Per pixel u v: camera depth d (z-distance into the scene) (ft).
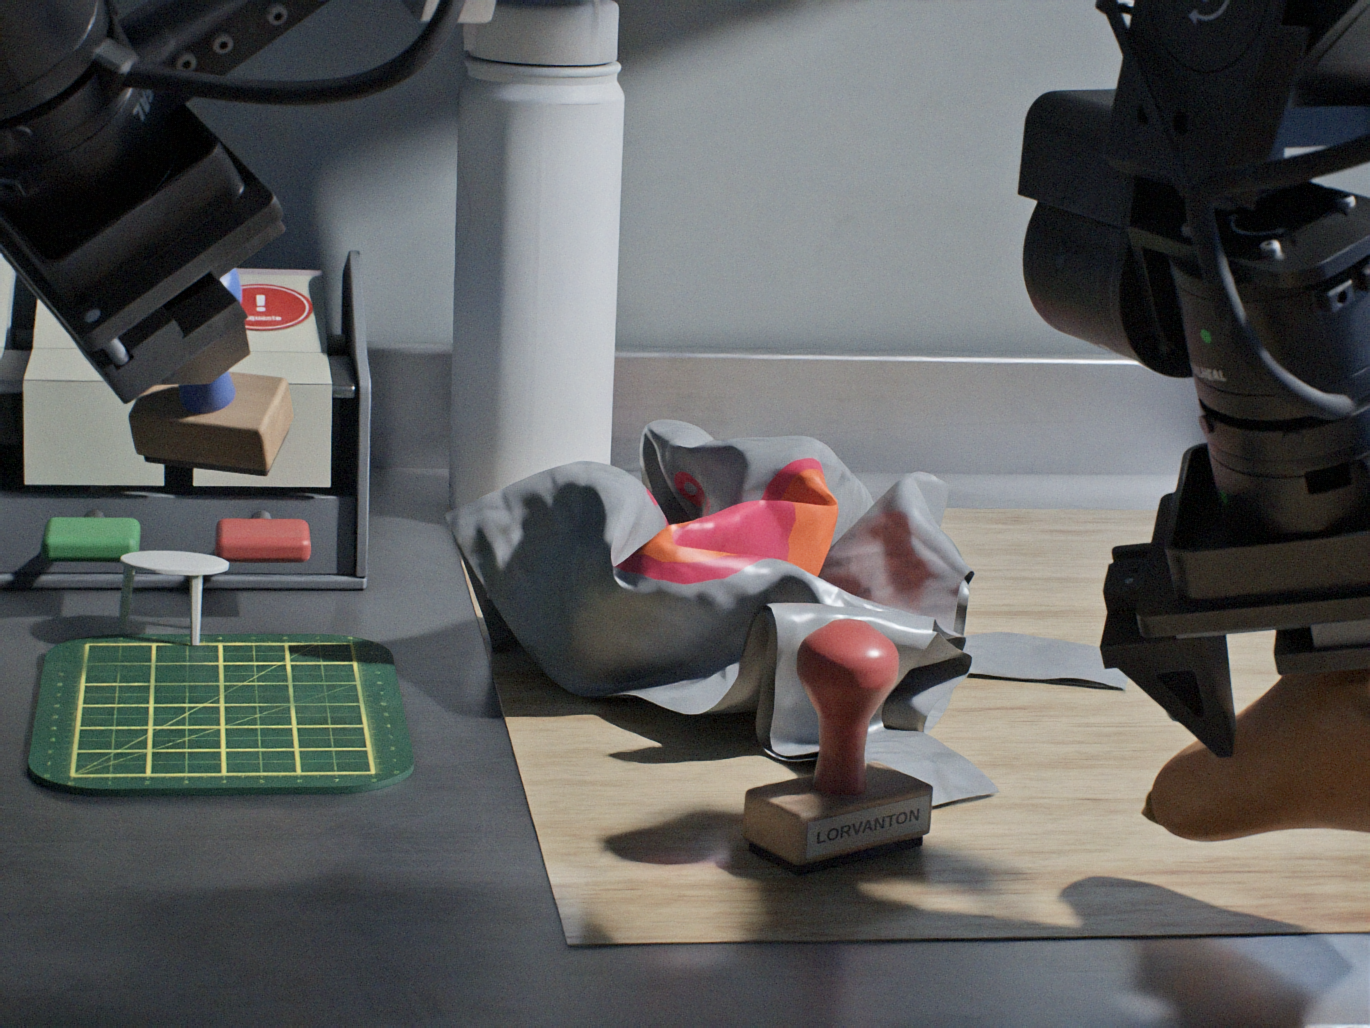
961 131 4.946
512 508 3.774
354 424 4.237
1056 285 2.916
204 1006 2.818
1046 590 4.347
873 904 3.138
